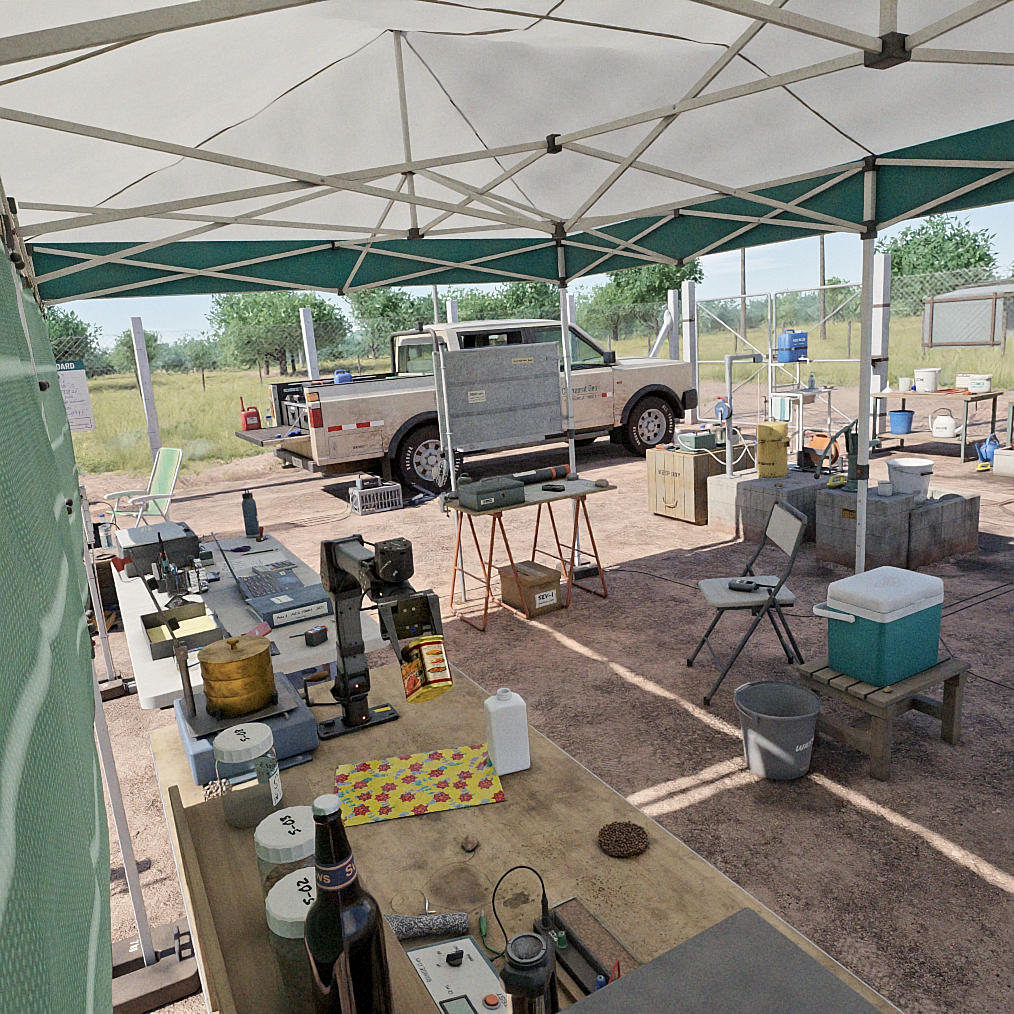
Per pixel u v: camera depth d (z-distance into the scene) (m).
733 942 0.619
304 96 3.310
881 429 9.817
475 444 4.885
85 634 1.205
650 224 4.222
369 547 6.538
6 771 0.368
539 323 9.059
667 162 3.536
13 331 0.767
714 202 3.796
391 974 0.706
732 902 1.169
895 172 2.971
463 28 2.553
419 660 1.222
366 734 1.761
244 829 0.940
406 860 1.320
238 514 8.311
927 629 2.860
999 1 1.229
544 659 4.035
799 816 2.617
